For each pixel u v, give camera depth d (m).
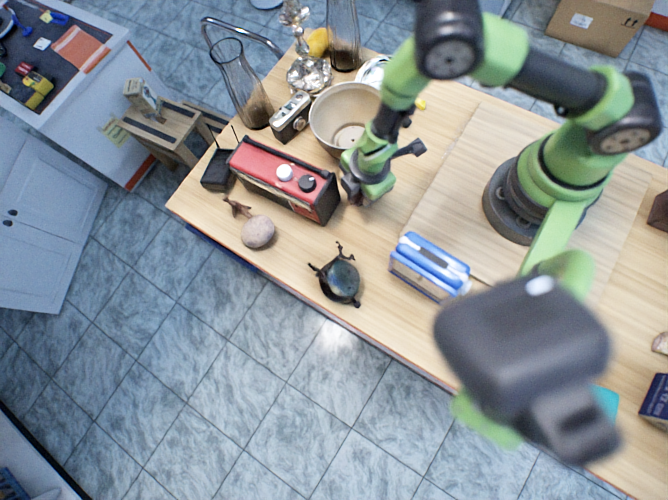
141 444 1.500
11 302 1.498
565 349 0.165
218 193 0.779
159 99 1.484
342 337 1.536
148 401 1.555
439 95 0.784
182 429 1.499
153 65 2.204
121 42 1.434
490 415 0.273
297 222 0.733
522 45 0.315
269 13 2.210
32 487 1.397
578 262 0.334
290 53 0.880
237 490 1.397
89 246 1.847
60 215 1.684
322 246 0.710
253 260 0.720
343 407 1.447
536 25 1.917
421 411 1.404
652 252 0.622
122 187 1.937
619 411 0.554
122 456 1.494
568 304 0.185
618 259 0.627
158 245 1.792
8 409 1.622
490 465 1.312
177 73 2.151
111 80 1.501
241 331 1.600
